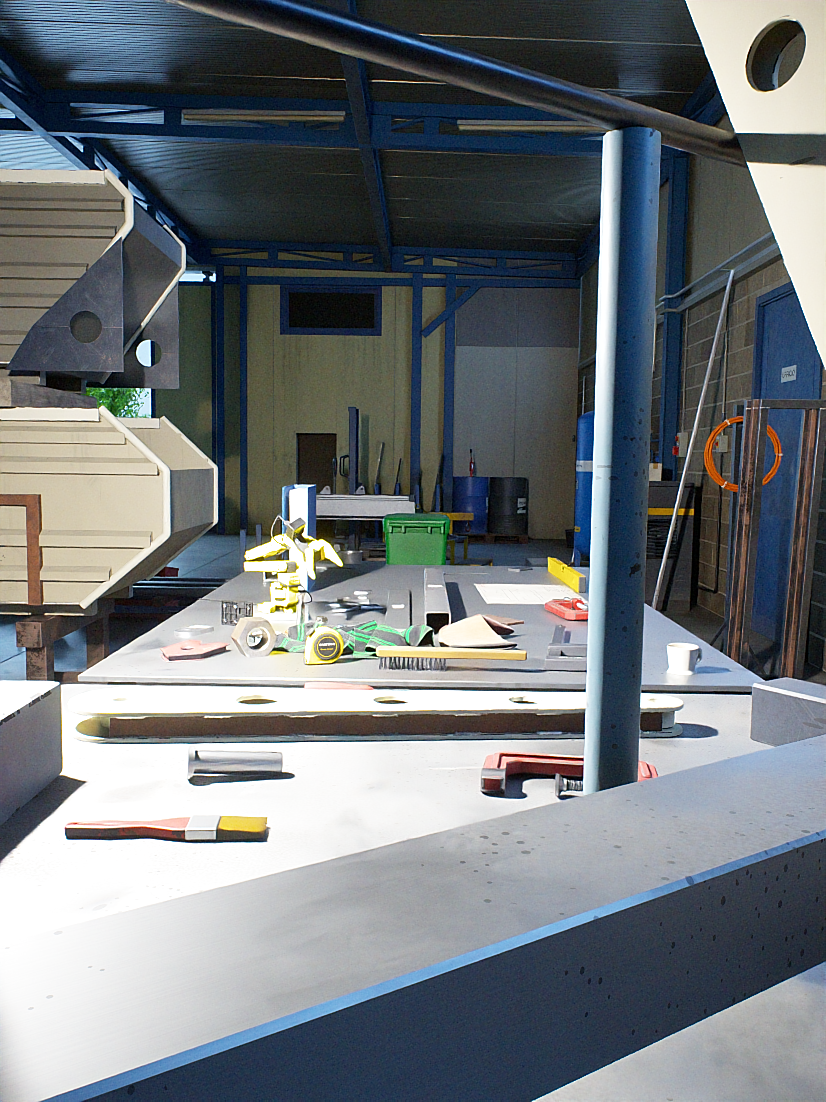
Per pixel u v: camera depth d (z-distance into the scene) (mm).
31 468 4504
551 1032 433
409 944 412
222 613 2355
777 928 525
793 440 6737
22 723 1107
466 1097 408
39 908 871
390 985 382
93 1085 318
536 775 1259
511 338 15984
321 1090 366
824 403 4590
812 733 946
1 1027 348
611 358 815
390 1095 385
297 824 1079
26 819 1083
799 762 671
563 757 1252
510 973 416
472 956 405
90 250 4483
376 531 14999
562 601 2663
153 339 5560
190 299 15996
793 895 531
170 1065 331
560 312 15937
